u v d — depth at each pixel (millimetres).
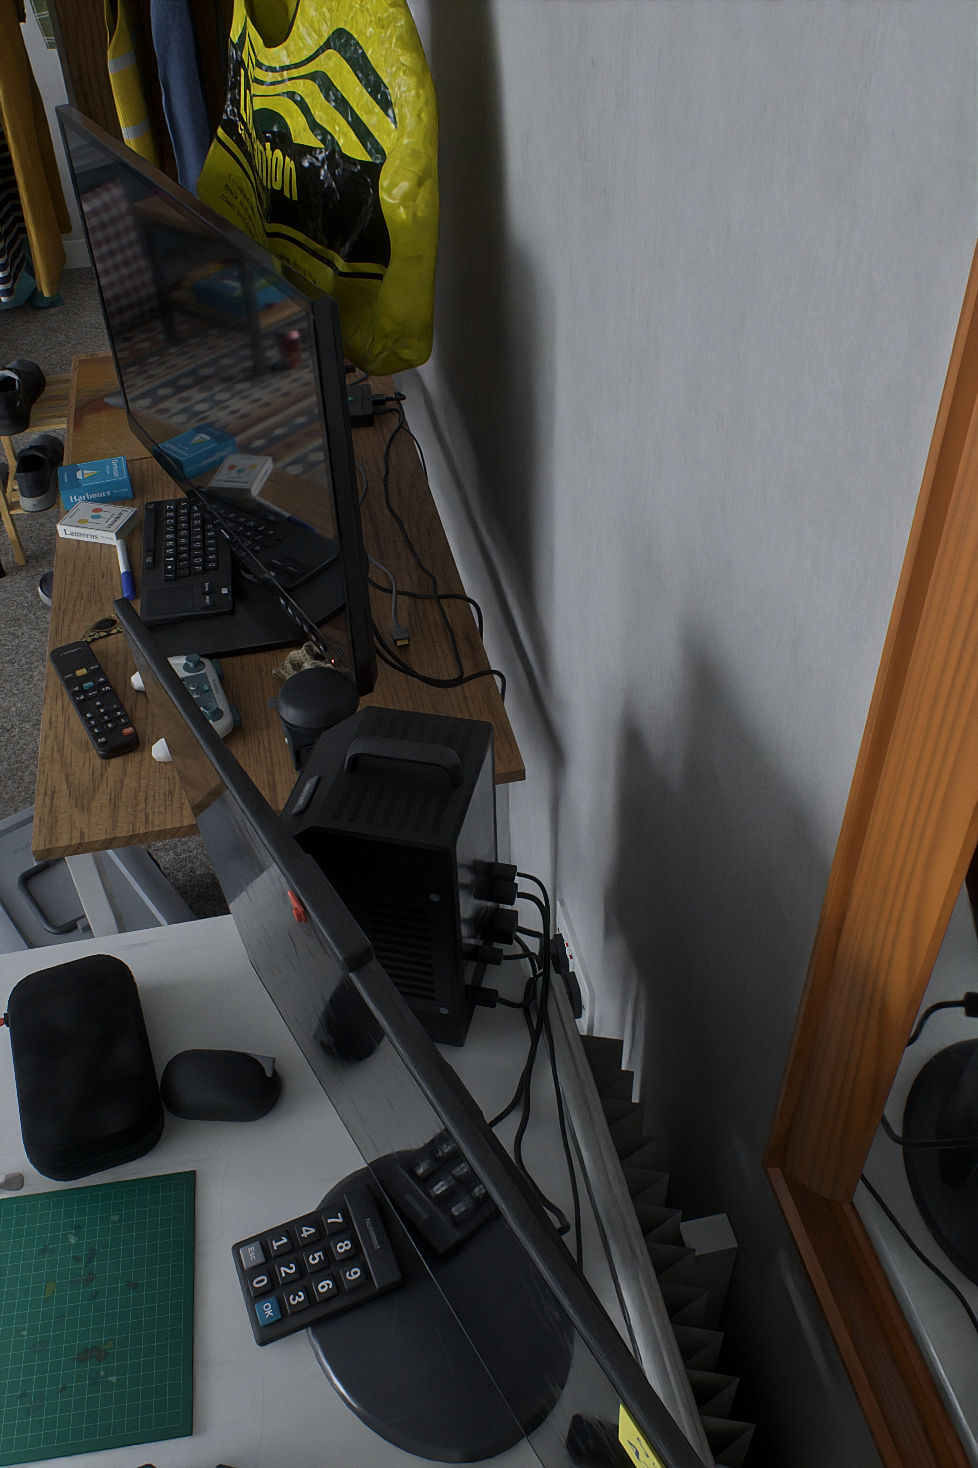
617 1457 534
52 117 4079
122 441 1939
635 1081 1310
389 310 1280
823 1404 863
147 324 1559
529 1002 1144
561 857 1528
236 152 1483
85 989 1119
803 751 715
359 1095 808
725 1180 1024
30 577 2976
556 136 1024
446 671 1504
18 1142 1069
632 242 874
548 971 1104
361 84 1212
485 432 1578
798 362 638
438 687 1460
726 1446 916
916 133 495
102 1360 930
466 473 1785
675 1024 1106
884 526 576
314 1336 934
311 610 1417
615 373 968
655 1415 456
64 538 1744
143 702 1476
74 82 2754
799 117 592
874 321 554
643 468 935
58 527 1736
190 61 2318
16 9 2516
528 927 1894
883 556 581
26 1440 889
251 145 1449
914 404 531
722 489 777
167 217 1334
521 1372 697
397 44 1156
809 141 586
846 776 662
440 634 1559
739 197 678
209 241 1248
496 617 1726
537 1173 1037
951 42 461
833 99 556
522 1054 1123
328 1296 938
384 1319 937
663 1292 967
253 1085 1075
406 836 956
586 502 1124
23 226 2790
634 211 858
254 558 1533
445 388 1854
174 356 1508
